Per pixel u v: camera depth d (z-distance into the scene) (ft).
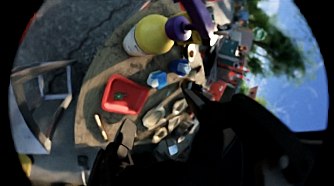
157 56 0.751
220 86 8.766
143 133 1.259
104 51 0.384
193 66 1.310
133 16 0.344
